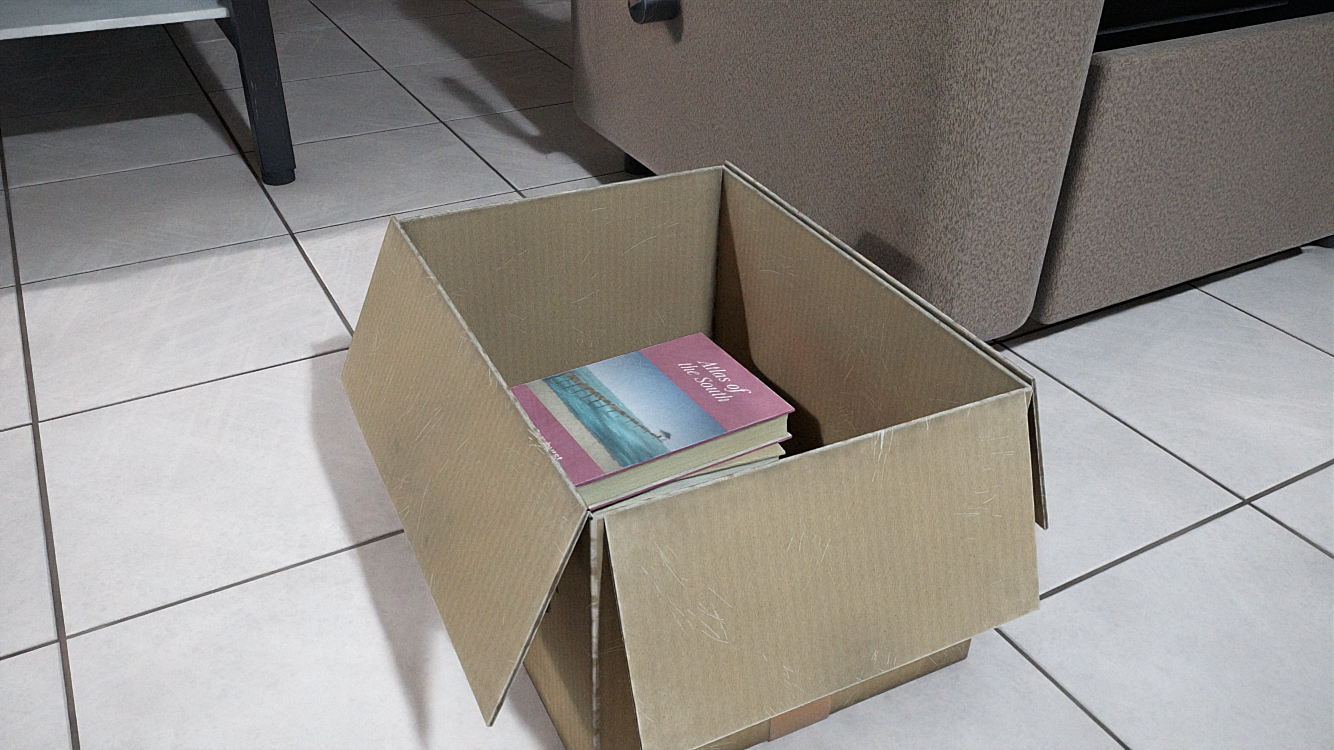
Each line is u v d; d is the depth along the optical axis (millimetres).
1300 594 868
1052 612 845
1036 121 924
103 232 1373
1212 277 1340
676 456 864
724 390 927
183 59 1997
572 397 912
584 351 1002
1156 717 760
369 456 993
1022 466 676
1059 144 953
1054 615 842
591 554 570
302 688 764
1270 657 810
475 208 880
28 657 782
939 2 870
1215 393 1116
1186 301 1285
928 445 643
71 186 1493
